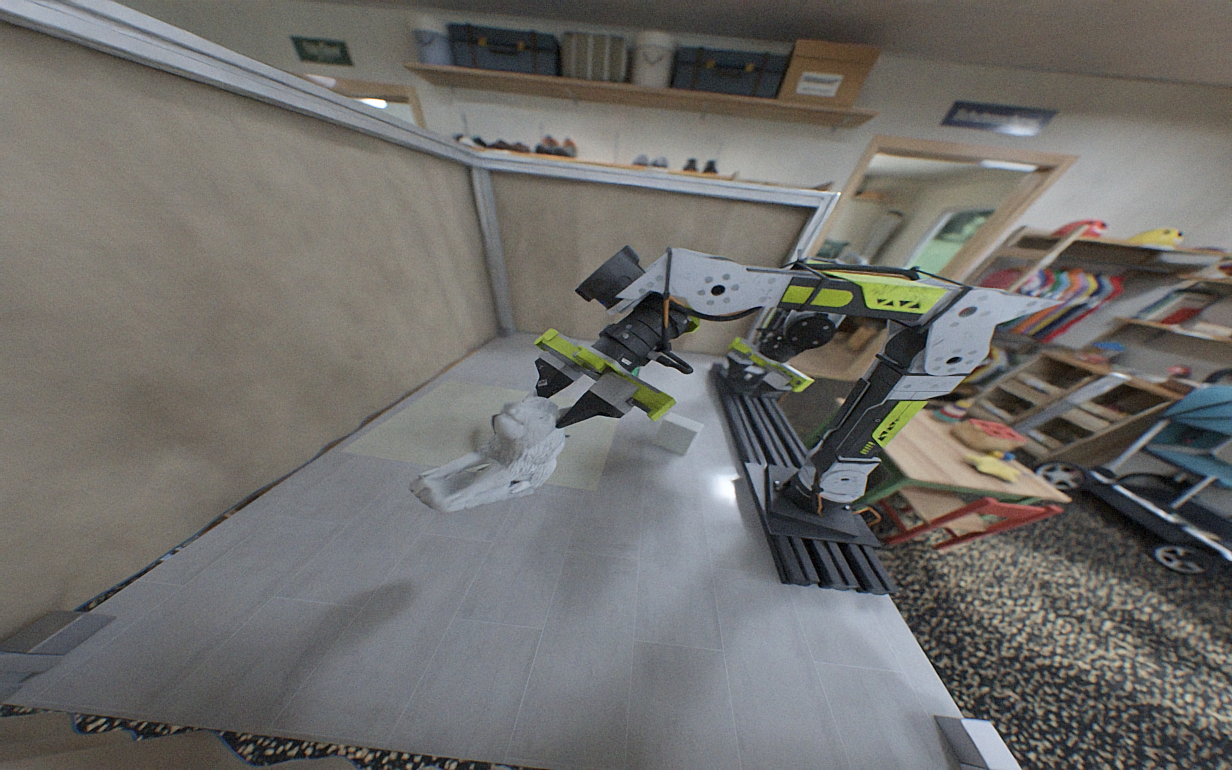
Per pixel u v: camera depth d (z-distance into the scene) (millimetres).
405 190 653
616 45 1501
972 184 3421
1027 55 1440
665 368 1089
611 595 412
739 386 905
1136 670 1035
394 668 326
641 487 586
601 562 450
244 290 427
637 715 314
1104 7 1136
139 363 343
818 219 843
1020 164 1791
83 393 313
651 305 284
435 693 313
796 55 1441
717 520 537
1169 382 1694
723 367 1066
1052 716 904
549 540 472
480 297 1022
